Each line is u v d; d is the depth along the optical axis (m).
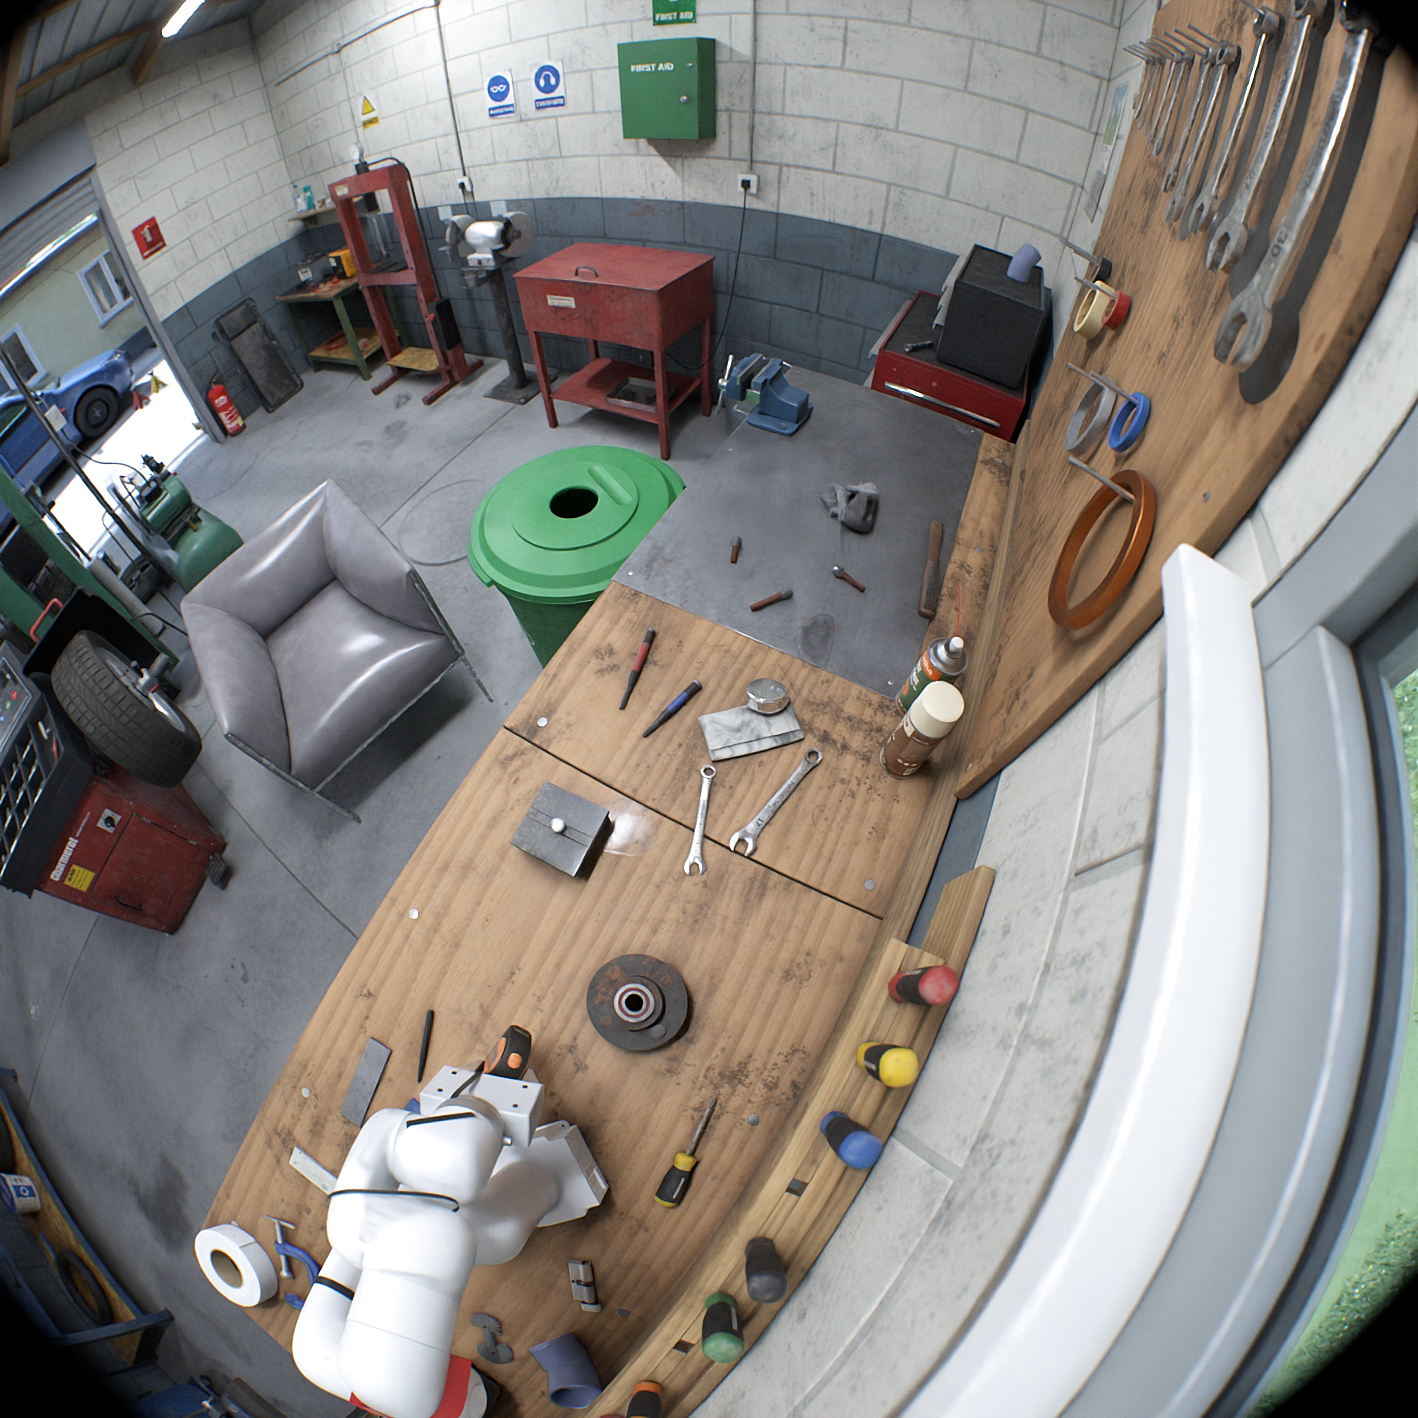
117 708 1.040
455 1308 0.204
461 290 2.905
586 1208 0.480
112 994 1.218
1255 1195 0.064
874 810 0.836
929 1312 0.157
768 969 0.717
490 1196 0.384
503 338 2.735
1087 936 0.285
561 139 1.857
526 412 2.910
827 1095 0.395
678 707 0.924
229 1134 1.048
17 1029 0.940
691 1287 0.298
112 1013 1.174
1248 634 0.220
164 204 1.685
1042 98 0.992
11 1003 1.000
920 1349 0.134
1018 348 1.275
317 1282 0.209
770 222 1.909
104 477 3.205
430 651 1.574
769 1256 0.281
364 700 1.473
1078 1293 0.080
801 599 1.045
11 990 1.038
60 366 3.950
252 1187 0.458
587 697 0.944
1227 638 0.219
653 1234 0.508
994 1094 0.277
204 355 2.660
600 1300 0.441
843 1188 0.339
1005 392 1.382
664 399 2.337
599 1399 0.209
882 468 1.252
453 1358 0.163
